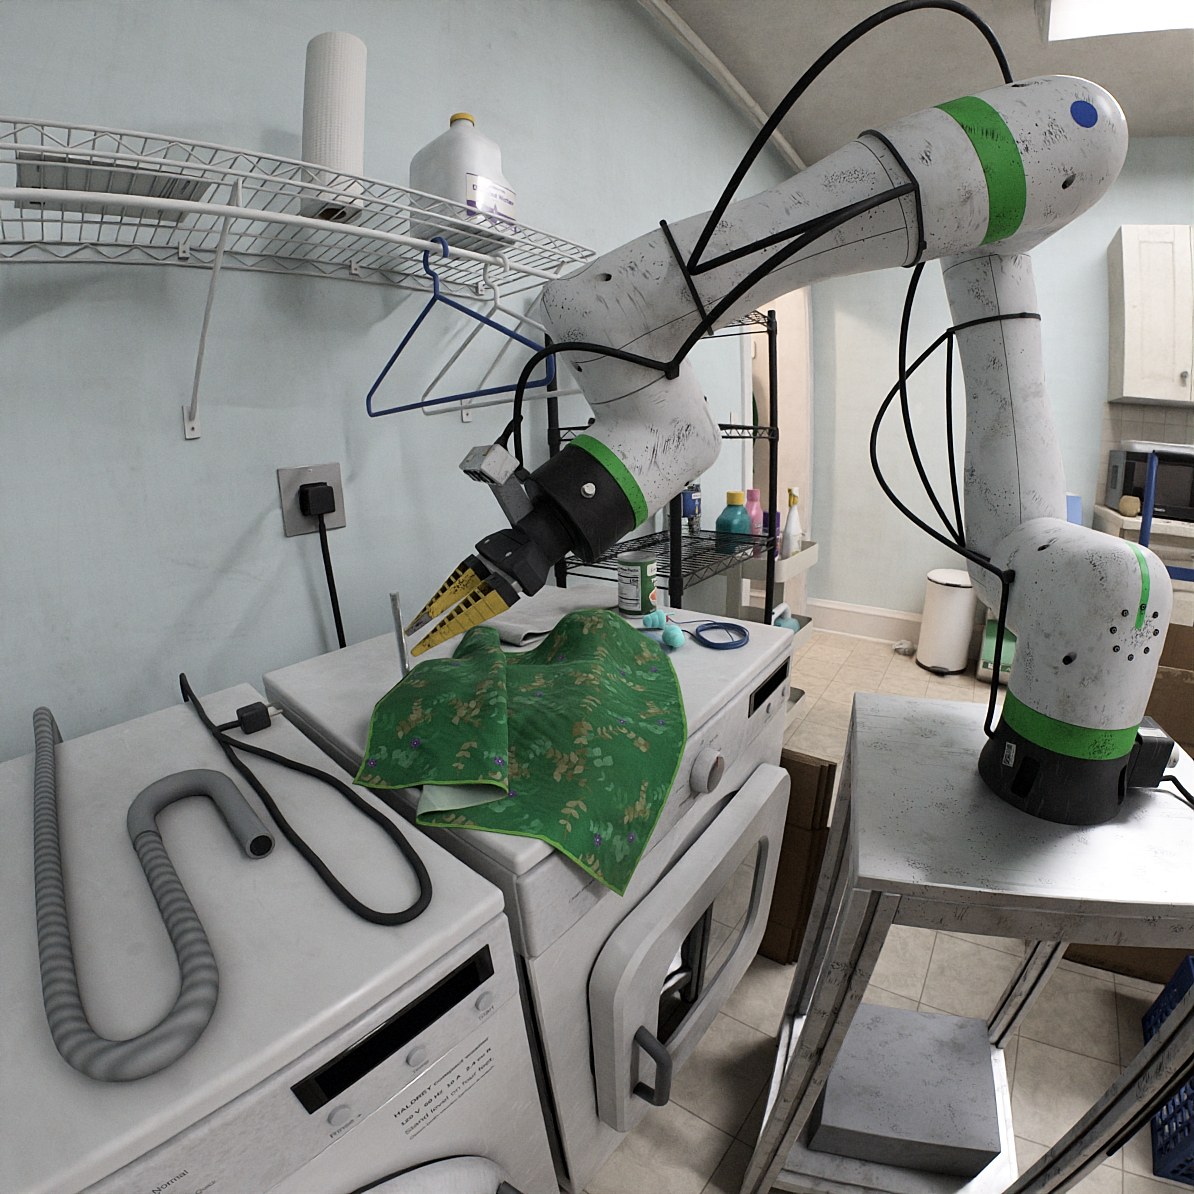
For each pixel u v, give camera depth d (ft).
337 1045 0.792
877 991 3.088
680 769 1.815
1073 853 1.101
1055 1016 2.505
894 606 9.392
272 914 0.998
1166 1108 1.557
